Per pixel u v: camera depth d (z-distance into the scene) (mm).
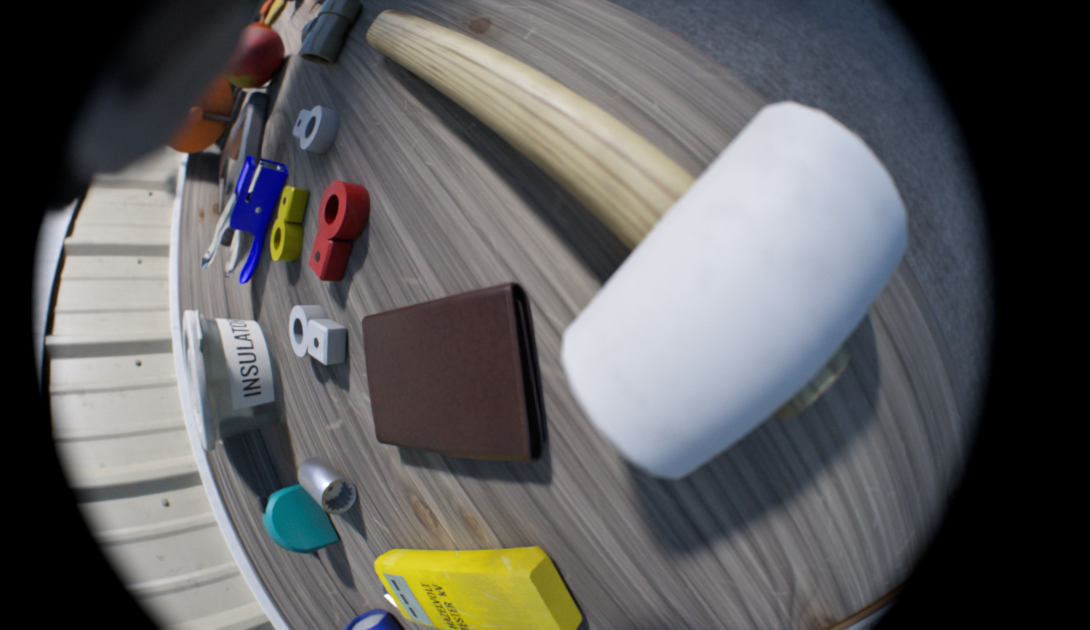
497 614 137
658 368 73
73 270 248
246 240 409
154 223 458
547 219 156
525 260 163
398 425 189
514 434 147
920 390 67
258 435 395
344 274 245
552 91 113
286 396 324
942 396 58
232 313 461
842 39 514
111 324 301
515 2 162
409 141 206
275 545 305
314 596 288
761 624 91
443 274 190
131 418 269
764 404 67
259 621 225
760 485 106
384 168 219
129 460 233
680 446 74
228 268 339
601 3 135
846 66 536
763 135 64
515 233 165
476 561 157
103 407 231
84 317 251
